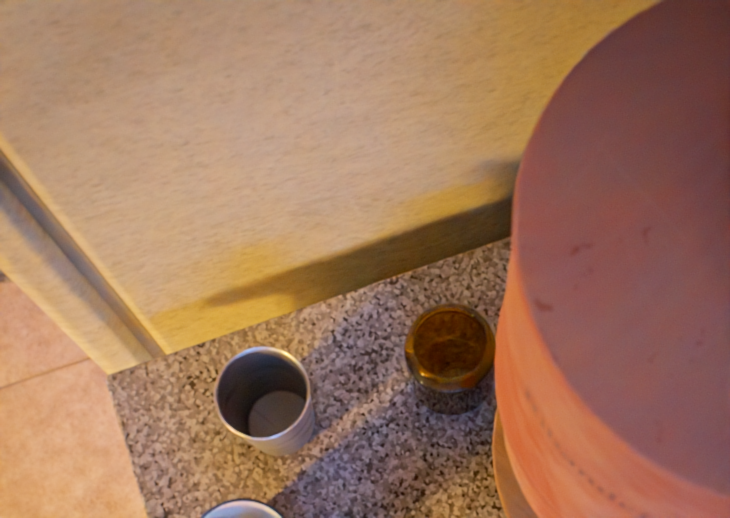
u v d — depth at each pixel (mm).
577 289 528
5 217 882
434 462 1062
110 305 1102
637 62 552
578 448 586
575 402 528
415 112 943
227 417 996
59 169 845
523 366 601
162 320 1141
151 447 1067
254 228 1031
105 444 1975
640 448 518
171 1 721
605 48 559
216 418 1073
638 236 525
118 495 1956
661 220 524
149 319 1129
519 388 637
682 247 519
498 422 941
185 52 771
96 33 724
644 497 577
